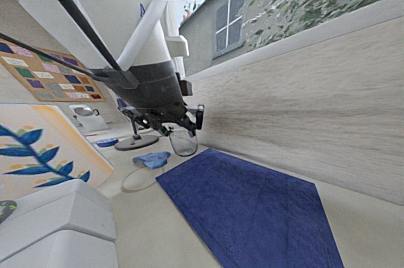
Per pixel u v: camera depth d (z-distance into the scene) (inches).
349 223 4.01
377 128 5.02
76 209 2.93
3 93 30.08
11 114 3.75
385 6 4.59
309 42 6.37
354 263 3.02
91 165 6.37
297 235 3.63
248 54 8.64
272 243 3.45
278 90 6.81
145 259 3.30
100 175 6.83
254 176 6.75
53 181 4.72
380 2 4.62
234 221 4.17
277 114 7.52
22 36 29.70
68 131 5.56
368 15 4.91
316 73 5.43
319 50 5.03
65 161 5.14
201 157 9.66
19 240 2.14
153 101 3.58
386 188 5.77
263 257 3.15
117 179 7.25
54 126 4.93
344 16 5.29
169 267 3.11
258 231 3.80
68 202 3.00
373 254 3.18
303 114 6.57
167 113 4.94
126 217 4.63
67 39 1.97
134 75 2.68
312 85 5.73
